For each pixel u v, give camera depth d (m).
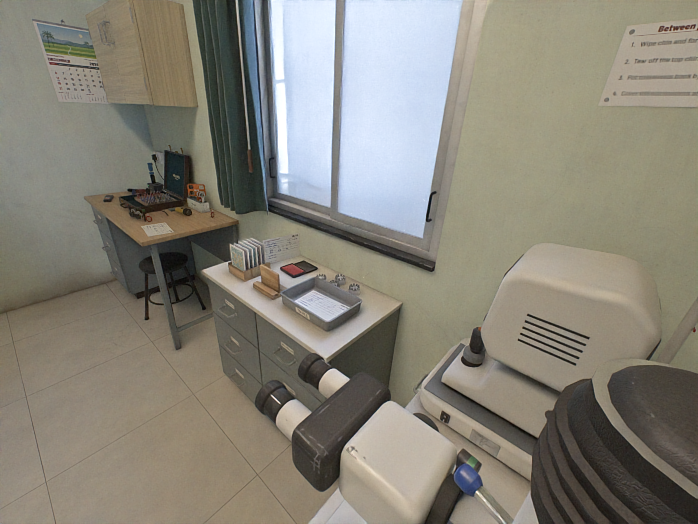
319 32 1.228
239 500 1.212
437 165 1.028
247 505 1.198
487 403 0.677
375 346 1.205
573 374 0.518
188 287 2.621
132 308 2.317
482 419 0.678
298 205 1.633
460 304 1.083
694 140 0.619
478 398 0.689
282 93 1.470
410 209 1.157
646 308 0.441
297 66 1.357
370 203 1.275
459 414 0.691
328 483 0.285
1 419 1.472
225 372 1.675
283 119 1.519
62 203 2.248
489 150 0.873
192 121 1.975
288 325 1.079
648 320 0.435
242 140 1.469
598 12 0.653
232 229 1.966
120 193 2.406
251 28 1.286
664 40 0.604
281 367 1.194
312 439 0.283
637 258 0.731
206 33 1.337
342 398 0.324
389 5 0.984
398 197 1.177
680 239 0.674
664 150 0.650
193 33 1.673
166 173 2.330
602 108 0.693
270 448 1.404
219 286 1.366
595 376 0.119
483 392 0.676
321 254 1.511
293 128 1.491
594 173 0.736
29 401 1.567
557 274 0.512
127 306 2.337
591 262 0.555
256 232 1.860
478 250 0.981
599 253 0.595
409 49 0.984
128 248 2.258
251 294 1.249
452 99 0.935
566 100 0.730
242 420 1.524
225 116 1.443
